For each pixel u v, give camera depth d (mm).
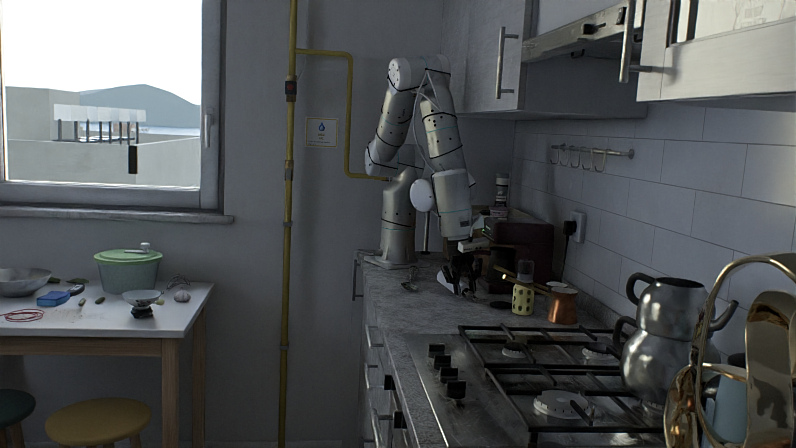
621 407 1195
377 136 2284
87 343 2053
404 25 2590
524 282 1834
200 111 2615
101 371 2662
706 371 776
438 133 2051
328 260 2698
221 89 2611
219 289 2666
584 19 1185
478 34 1988
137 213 2554
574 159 2058
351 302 2709
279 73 2564
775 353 647
